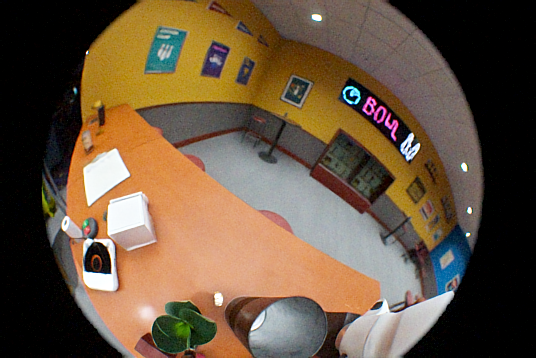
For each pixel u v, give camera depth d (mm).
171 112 1515
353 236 2141
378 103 1857
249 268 284
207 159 2207
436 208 1494
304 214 2105
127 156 341
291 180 2757
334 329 96
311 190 2784
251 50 1780
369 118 2185
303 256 362
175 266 211
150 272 167
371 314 70
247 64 2060
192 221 317
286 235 405
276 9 741
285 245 374
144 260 177
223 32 1007
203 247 279
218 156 2401
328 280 312
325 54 1837
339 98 2339
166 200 321
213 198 405
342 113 2504
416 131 1473
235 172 2238
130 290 102
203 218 339
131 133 443
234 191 1901
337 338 70
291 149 3616
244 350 107
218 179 1952
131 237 159
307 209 2235
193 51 996
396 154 2138
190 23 520
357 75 1780
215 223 344
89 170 175
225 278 242
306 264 342
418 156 1685
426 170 1599
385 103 1741
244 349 109
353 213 2830
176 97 1409
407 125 1605
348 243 1938
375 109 1983
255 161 2771
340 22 552
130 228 147
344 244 1886
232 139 3185
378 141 2317
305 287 280
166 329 56
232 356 86
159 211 286
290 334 101
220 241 311
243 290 234
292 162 3496
